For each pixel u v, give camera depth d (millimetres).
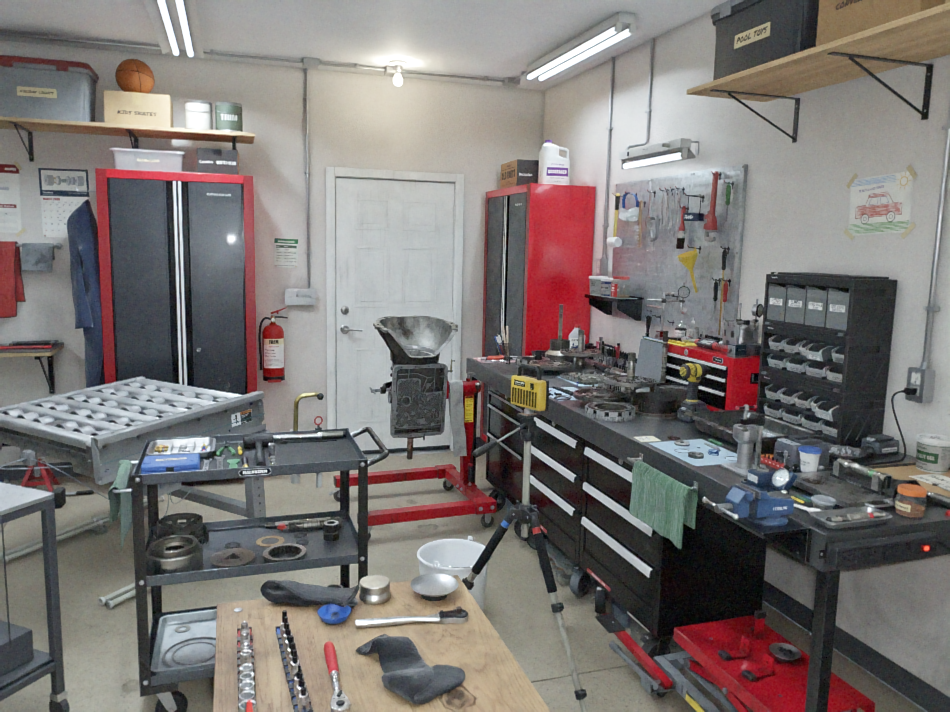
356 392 5496
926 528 1986
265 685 1213
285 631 1298
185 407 3616
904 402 2669
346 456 2628
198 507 4444
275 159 5103
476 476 5161
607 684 2727
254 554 2519
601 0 3558
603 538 3064
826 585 1912
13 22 4138
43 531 2375
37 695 2587
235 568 2410
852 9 2333
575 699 2632
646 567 2753
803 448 2417
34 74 4241
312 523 2824
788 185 3198
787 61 2538
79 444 3133
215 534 2757
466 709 1162
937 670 2565
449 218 5539
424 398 4259
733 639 2542
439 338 4395
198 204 4558
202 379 4703
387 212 5388
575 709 2575
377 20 3953
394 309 5504
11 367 4779
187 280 4618
